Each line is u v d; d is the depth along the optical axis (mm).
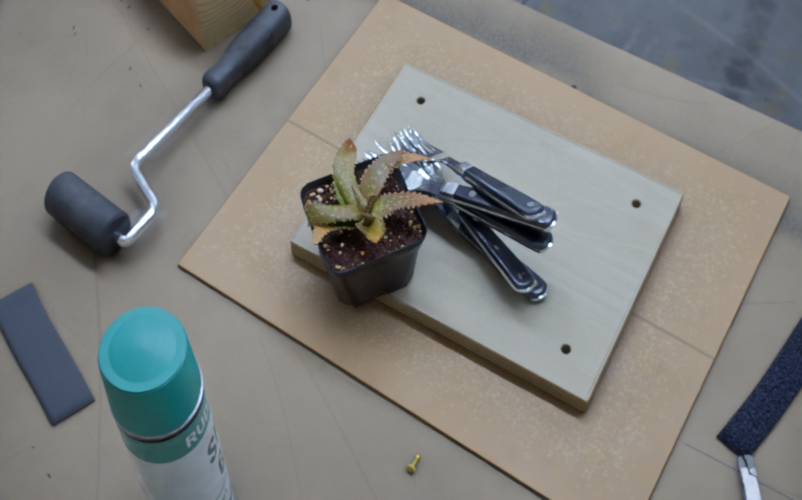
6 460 986
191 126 1167
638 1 2500
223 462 892
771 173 1122
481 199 1022
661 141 1140
